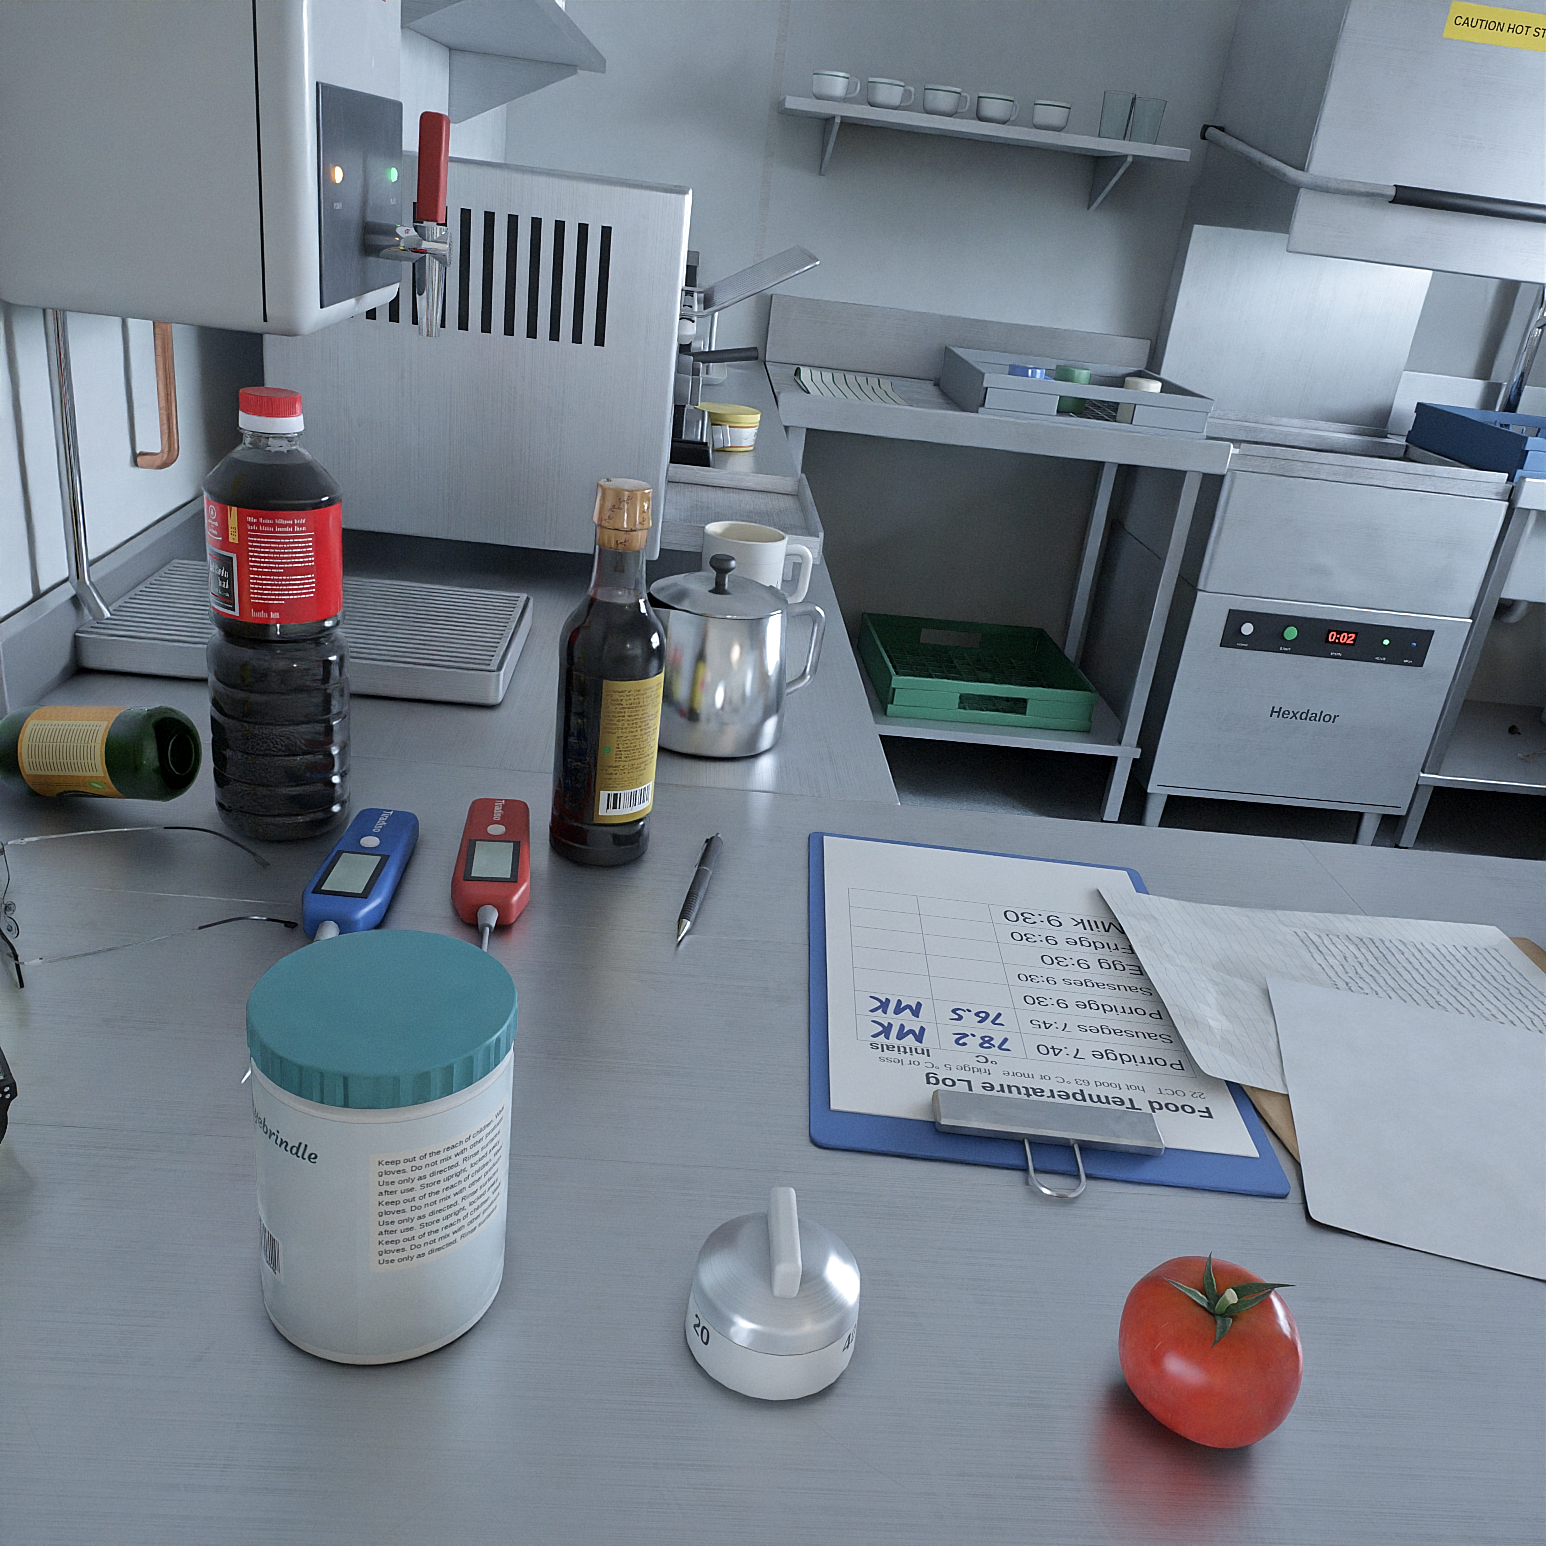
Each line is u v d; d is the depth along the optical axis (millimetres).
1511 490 2914
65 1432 446
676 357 1446
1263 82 2839
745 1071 671
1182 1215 610
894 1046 698
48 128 846
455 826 874
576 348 1315
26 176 857
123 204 866
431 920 766
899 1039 705
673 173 3190
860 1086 663
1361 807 3188
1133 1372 493
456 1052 446
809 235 3260
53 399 955
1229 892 920
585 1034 683
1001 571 3630
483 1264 496
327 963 485
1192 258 3232
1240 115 2947
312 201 882
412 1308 477
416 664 1051
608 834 837
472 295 1291
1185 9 3097
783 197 3223
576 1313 517
